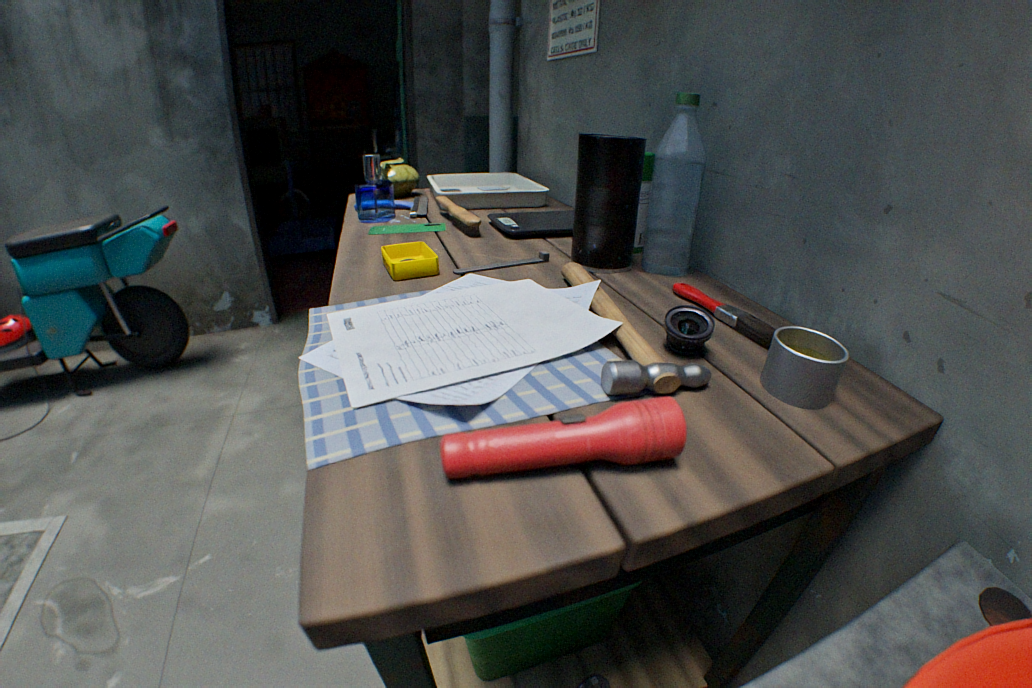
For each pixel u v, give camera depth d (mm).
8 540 983
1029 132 252
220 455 1428
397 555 241
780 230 542
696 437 340
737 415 366
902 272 394
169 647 839
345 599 214
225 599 973
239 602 972
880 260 416
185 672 797
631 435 288
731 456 321
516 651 681
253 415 1636
